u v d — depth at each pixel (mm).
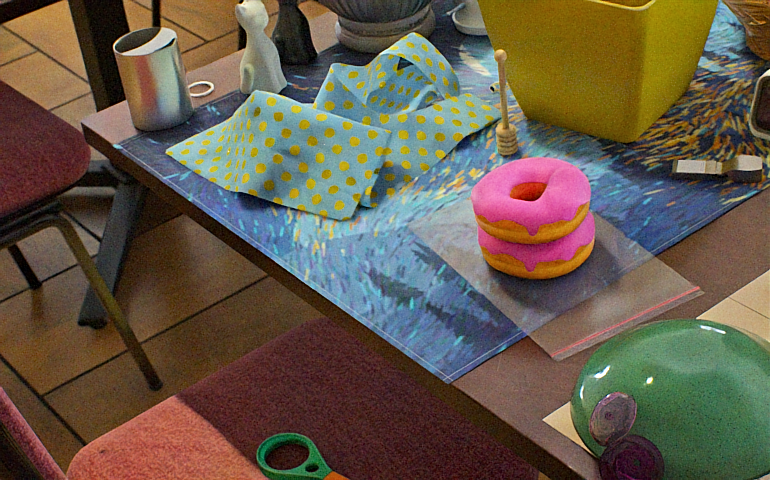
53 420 2328
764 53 1502
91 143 1570
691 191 1318
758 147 1368
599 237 1275
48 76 3380
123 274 2654
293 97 1559
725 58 1520
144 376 2342
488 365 1147
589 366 1092
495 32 1392
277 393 1575
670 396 1022
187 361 2416
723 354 1045
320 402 1553
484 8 1380
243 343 2439
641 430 1021
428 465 1457
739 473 1002
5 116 2201
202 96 1586
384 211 1350
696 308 1177
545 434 1073
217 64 1648
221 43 3420
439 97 1521
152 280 2627
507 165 1242
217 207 1390
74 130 2167
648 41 1301
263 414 1548
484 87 1528
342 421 1524
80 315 2499
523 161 1244
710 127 1408
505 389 1120
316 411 1542
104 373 2415
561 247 1205
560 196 1190
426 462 1460
